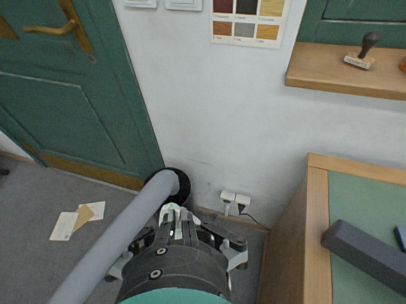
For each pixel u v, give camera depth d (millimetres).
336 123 559
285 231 758
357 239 398
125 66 614
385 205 504
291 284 564
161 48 548
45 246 1243
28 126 1170
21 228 1317
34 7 575
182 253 139
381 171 556
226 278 150
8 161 1640
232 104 616
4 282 1147
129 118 822
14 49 725
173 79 613
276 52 469
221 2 427
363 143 581
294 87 518
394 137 540
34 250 1233
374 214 493
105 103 797
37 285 1127
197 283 116
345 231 408
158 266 128
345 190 531
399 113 490
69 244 1241
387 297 403
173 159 950
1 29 668
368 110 506
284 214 837
